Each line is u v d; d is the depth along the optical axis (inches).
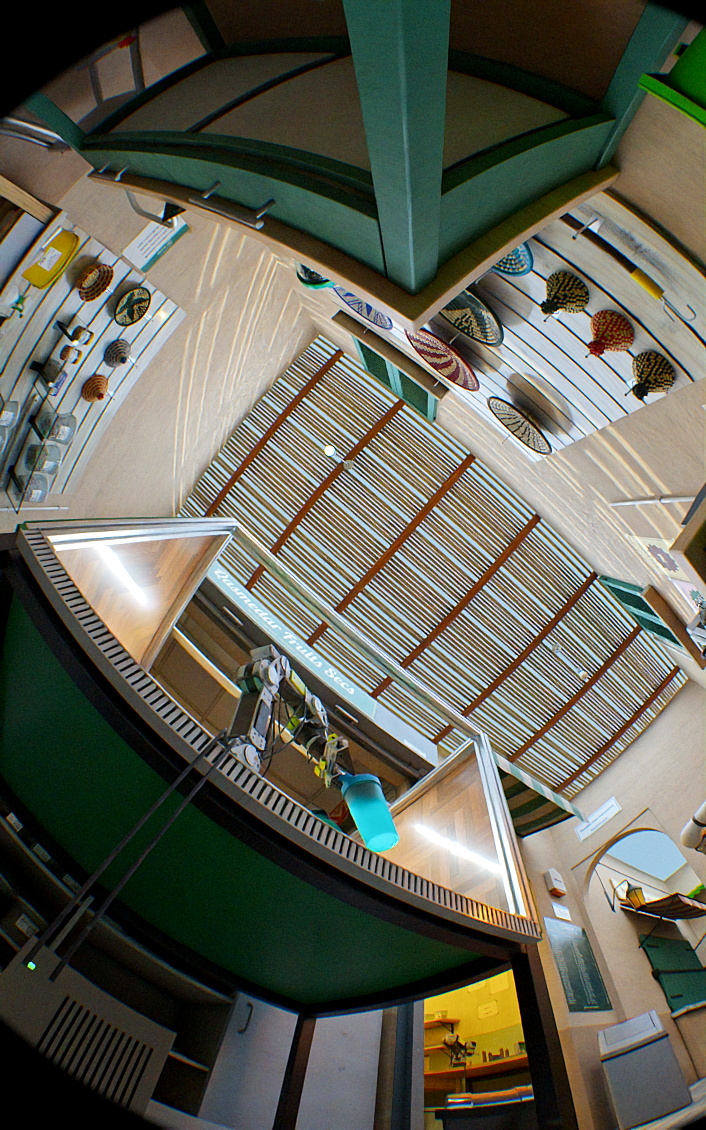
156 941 18.79
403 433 115.46
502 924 17.62
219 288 59.18
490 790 39.84
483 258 13.25
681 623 81.22
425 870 37.01
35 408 38.93
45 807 18.46
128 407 63.22
